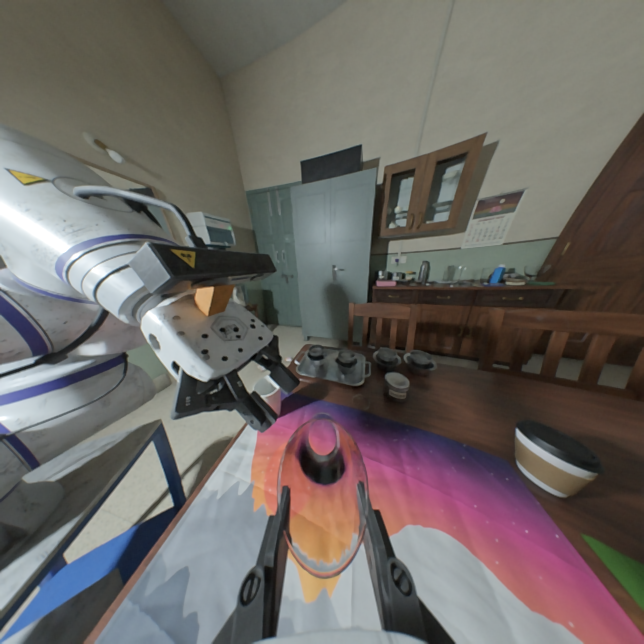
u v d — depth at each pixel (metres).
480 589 0.289
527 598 0.291
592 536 0.346
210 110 2.071
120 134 1.445
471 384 0.606
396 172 1.670
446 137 1.726
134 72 1.558
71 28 1.354
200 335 0.170
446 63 1.638
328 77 1.874
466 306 1.696
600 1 1.461
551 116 1.575
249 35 1.886
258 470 0.391
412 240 2.027
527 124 1.605
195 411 0.149
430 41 1.640
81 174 0.205
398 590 0.098
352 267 1.860
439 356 1.974
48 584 0.762
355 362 0.683
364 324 1.063
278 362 0.227
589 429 0.497
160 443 0.720
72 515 0.516
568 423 0.505
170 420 1.380
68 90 1.298
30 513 0.503
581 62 1.508
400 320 1.937
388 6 1.672
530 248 1.789
